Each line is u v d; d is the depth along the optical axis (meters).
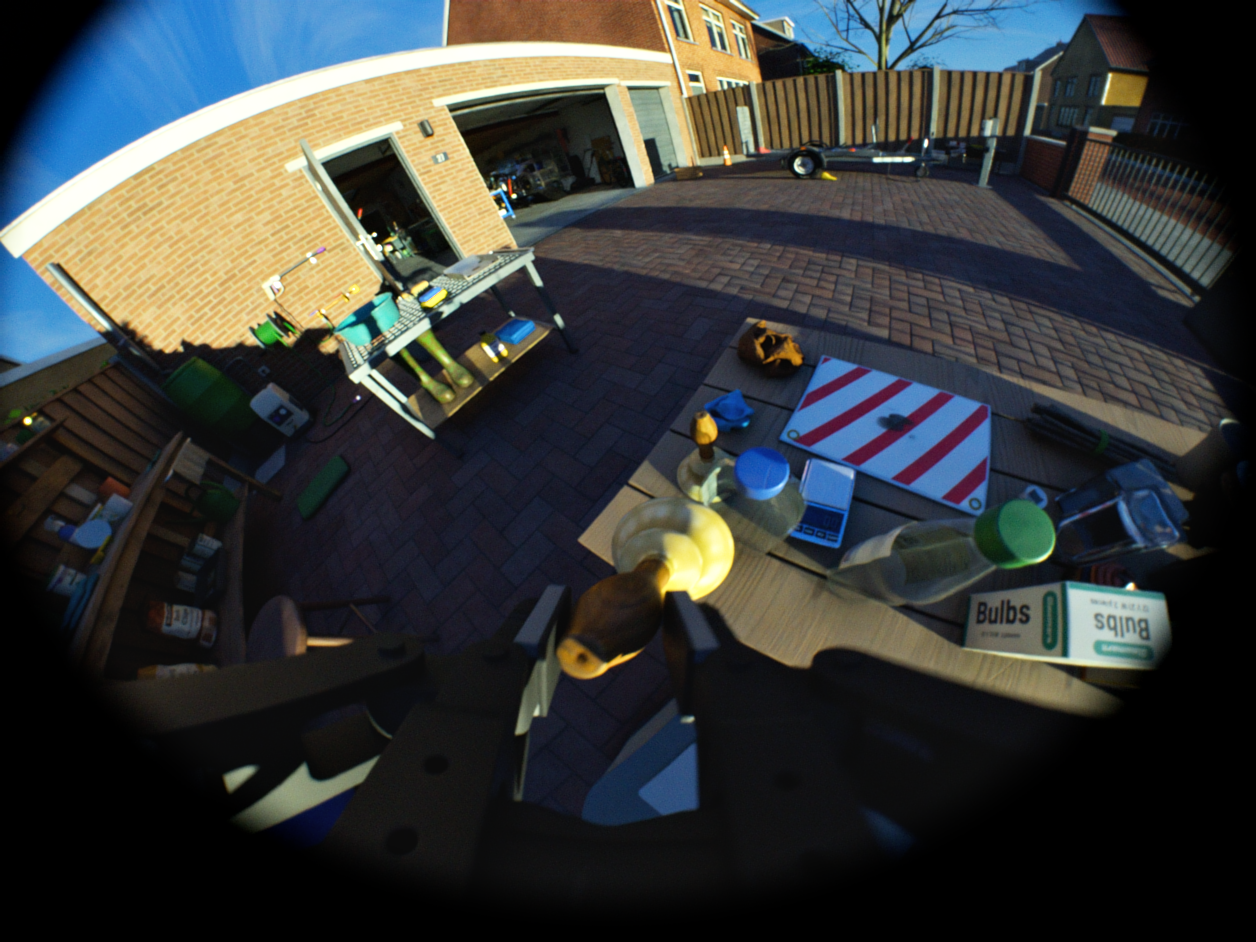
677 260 2.262
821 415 0.372
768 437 0.382
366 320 0.981
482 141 7.268
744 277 1.828
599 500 0.985
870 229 1.933
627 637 0.055
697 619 0.055
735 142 5.362
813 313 1.393
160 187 0.937
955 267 1.312
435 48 1.986
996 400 0.277
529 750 0.382
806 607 0.213
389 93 1.976
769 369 0.445
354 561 0.949
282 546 1.061
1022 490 0.171
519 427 1.358
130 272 0.945
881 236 1.809
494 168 9.827
